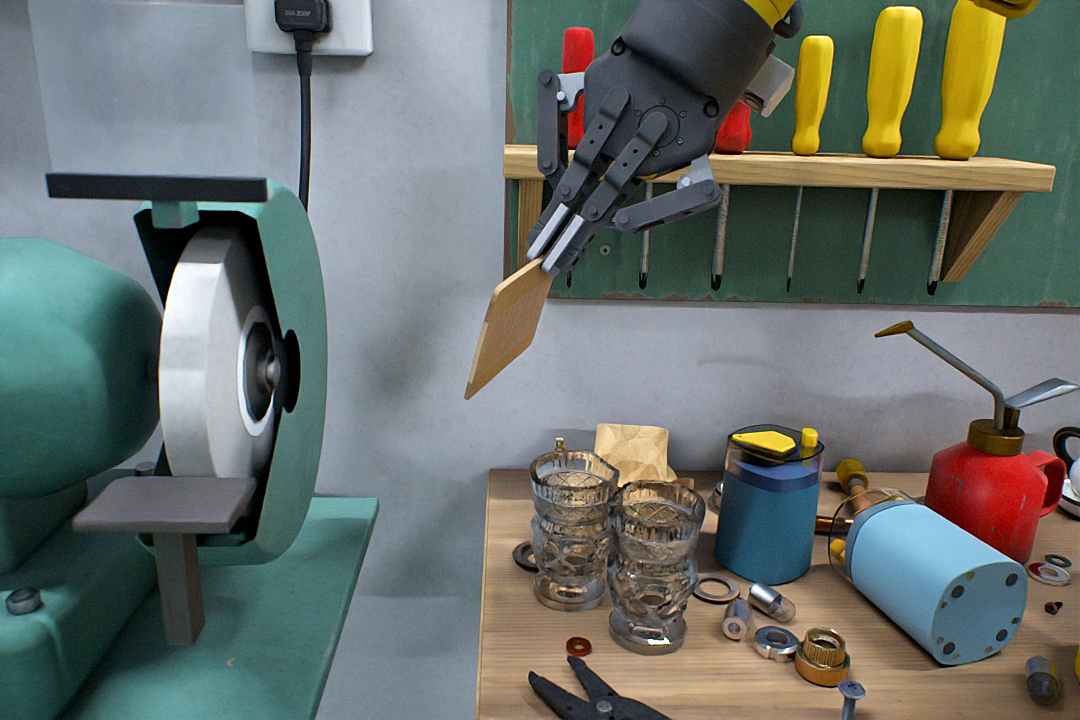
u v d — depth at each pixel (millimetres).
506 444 736
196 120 643
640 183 484
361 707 815
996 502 585
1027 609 554
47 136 642
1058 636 527
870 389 734
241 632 476
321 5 569
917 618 493
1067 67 626
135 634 471
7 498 413
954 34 578
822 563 602
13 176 650
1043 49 621
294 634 475
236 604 501
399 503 750
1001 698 471
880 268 668
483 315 699
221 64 631
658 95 457
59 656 397
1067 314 720
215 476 377
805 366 725
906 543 512
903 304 678
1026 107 634
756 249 659
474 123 652
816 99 579
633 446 628
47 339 380
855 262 665
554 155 474
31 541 434
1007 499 582
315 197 664
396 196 667
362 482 742
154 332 445
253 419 429
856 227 657
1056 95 632
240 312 406
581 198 483
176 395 361
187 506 341
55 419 384
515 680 474
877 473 748
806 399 735
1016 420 603
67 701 406
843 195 649
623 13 602
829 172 570
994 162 594
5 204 656
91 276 408
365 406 720
